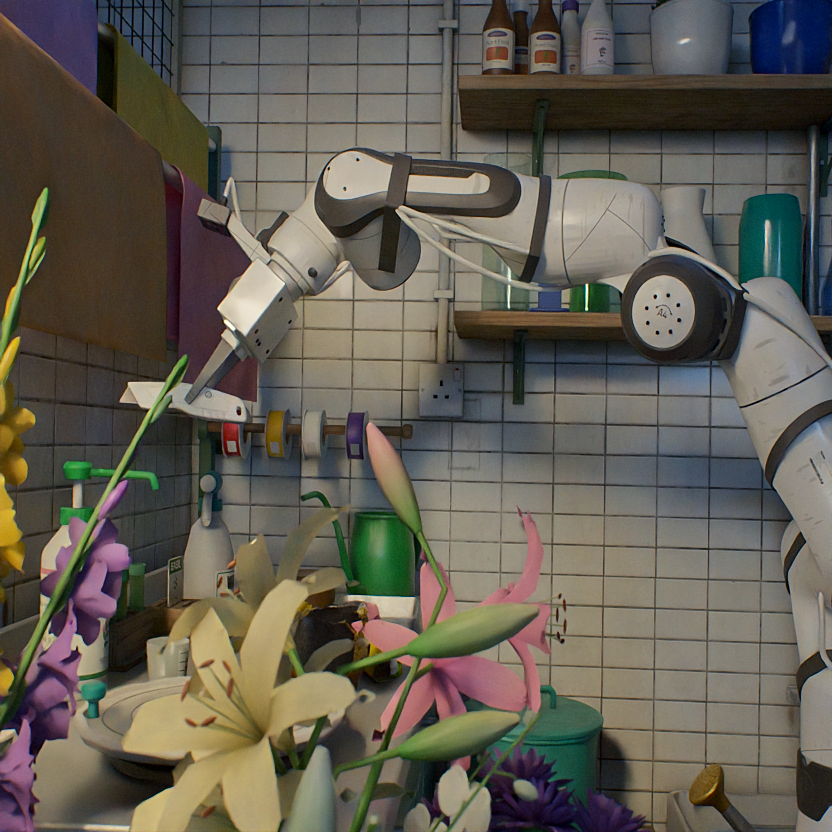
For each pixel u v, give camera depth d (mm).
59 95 942
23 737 659
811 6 1646
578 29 1791
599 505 1843
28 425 699
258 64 1901
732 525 1826
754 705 1818
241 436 1764
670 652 1830
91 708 856
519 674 1849
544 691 1696
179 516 1828
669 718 1829
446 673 790
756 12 1699
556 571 1847
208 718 519
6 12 1019
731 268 1833
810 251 1790
